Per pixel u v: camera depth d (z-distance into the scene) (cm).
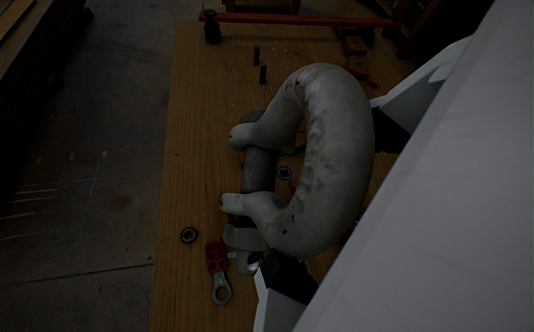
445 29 219.1
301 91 8.1
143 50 202.7
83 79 178.4
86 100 167.4
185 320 39.6
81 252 114.7
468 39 5.4
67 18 192.1
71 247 115.6
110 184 134.7
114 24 220.3
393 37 245.4
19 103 139.8
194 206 50.4
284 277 7.6
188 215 49.3
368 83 77.2
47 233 118.2
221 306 41.1
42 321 99.5
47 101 164.2
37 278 107.6
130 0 245.8
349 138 6.1
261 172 14.6
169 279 42.7
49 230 119.0
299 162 58.5
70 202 127.4
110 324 100.6
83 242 117.2
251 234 13.3
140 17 230.0
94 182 134.6
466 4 216.5
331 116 6.4
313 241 7.0
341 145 6.1
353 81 7.0
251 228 13.4
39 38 160.5
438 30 212.0
